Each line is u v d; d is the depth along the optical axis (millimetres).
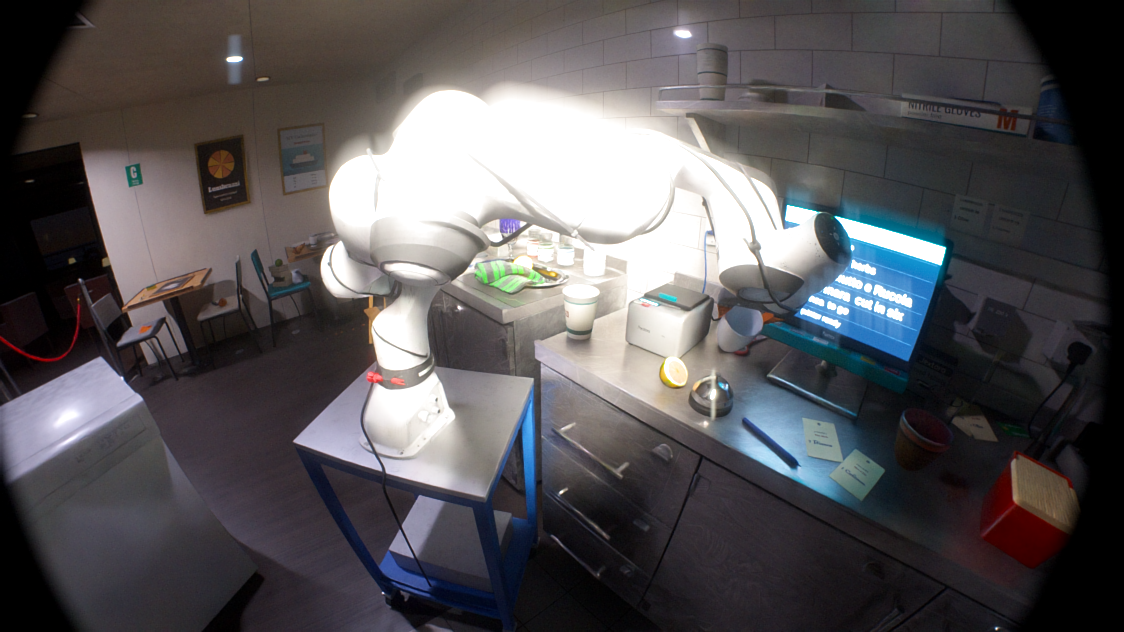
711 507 594
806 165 765
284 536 1145
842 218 544
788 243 369
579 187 284
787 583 482
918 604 292
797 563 463
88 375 633
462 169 293
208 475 1335
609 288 1308
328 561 1089
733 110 660
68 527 377
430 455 654
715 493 581
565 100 1320
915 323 467
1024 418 424
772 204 403
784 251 372
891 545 320
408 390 674
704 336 858
